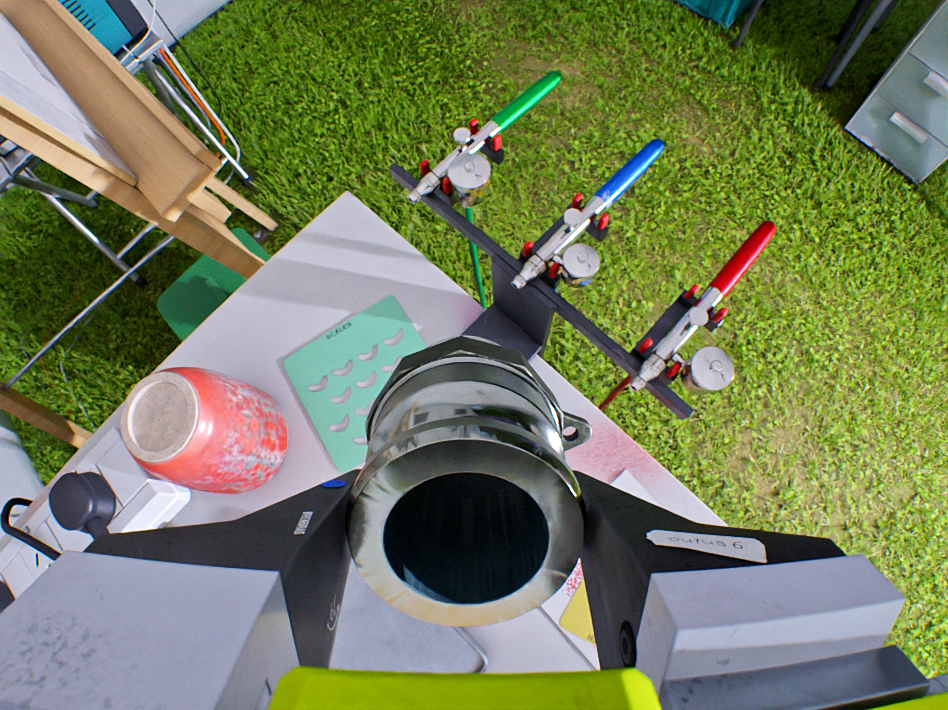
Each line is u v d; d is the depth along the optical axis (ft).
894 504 3.259
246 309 1.286
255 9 5.179
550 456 0.331
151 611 0.196
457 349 0.450
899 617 3.022
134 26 2.729
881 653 0.201
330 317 1.262
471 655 1.013
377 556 0.348
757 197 4.012
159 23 4.421
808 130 4.168
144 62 2.899
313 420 1.187
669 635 0.202
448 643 1.023
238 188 4.426
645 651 0.229
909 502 3.242
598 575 0.322
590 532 0.348
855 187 4.026
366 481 0.329
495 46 4.712
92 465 1.040
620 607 0.271
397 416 0.407
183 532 0.270
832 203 3.993
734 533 0.276
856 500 3.276
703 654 0.200
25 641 0.169
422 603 0.362
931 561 3.107
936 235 3.811
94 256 4.279
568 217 0.931
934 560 3.106
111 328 4.115
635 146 4.255
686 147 4.233
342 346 1.235
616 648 0.273
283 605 0.231
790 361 3.624
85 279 4.288
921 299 3.620
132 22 2.701
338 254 1.312
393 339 1.234
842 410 3.468
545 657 1.007
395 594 0.359
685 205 4.033
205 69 4.850
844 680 0.191
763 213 3.934
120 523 0.999
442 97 4.499
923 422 3.362
